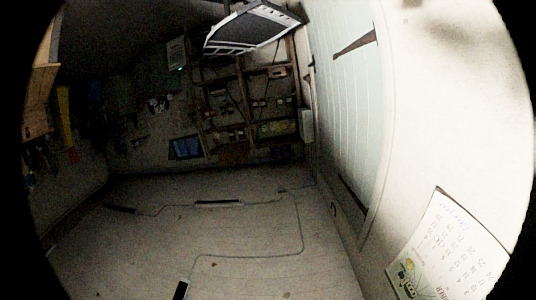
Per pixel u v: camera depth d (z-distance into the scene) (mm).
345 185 806
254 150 2338
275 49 1837
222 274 735
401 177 340
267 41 1037
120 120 1562
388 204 403
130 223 1110
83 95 1135
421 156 257
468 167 118
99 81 1173
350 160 716
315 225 1099
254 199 1566
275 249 934
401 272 259
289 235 1047
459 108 131
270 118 2052
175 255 842
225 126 2047
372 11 268
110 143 2203
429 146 228
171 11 867
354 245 670
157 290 493
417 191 270
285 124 1817
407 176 313
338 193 943
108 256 564
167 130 2183
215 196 1687
